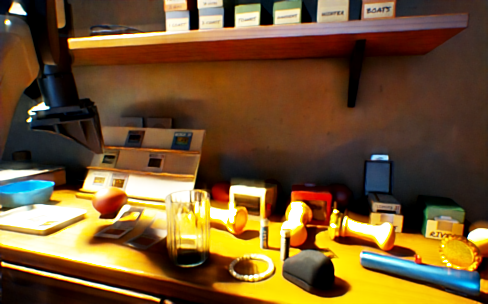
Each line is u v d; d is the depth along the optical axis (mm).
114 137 769
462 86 632
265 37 518
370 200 592
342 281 385
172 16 610
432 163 670
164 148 718
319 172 748
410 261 389
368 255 413
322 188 632
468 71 624
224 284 374
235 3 658
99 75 897
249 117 780
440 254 464
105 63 829
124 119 884
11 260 468
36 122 483
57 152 992
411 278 389
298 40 530
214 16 586
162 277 388
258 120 774
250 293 357
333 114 718
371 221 555
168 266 415
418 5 633
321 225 577
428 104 655
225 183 676
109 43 611
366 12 507
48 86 486
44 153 1010
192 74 808
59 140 982
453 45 625
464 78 628
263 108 765
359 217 627
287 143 761
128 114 887
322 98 719
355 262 435
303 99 733
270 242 499
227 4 605
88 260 427
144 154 726
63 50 484
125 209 587
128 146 744
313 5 694
